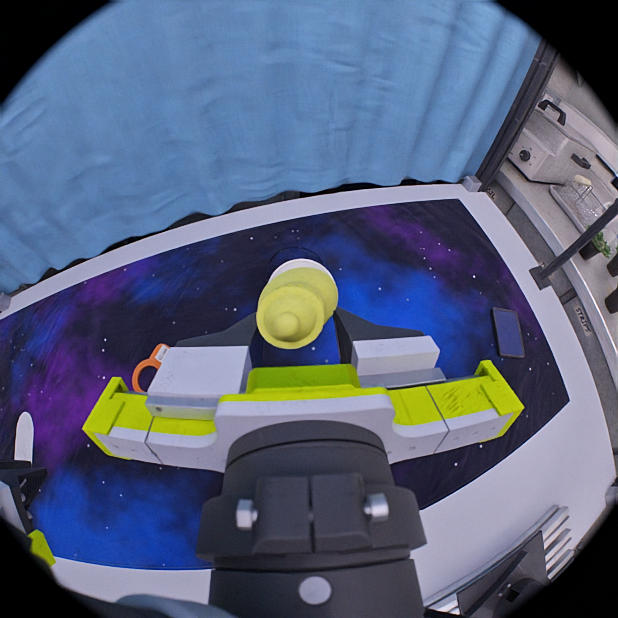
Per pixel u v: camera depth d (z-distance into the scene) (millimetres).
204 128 342
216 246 482
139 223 468
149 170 379
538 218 495
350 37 252
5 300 404
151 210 449
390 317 425
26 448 284
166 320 414
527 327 421
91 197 369
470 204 573
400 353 102
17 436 289
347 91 347
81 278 452
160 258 470
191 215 790
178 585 227
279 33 239
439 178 605
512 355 383
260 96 326
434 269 471
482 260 489
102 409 86
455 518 281
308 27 236
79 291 437
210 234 497
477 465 316
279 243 486
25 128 186
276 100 347
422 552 261
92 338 394
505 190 594
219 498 51
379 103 386
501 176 569
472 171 600
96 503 270
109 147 302
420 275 463
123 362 379
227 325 413
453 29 230
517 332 404
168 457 83
